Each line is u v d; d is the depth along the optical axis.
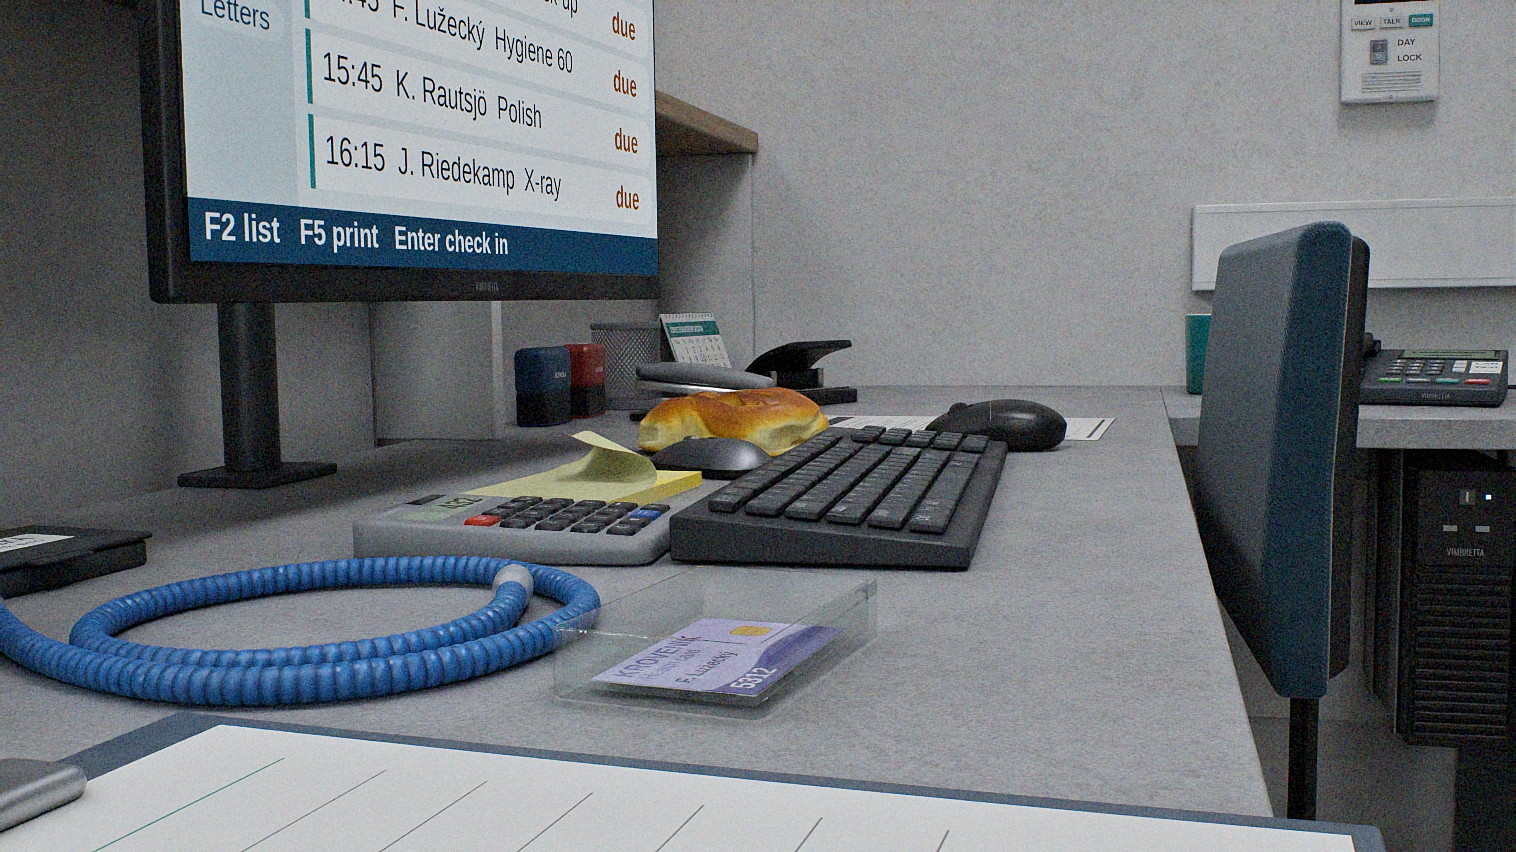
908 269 1.907
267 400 0.945
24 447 0.846
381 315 1.235
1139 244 1.822
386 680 0.412
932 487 0.758
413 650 0.444
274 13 0.686
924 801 0.312
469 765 0.341
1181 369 1.821
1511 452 1.699
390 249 0.781
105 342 0.914
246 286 0.672
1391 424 1.295
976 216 1.876
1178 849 0.281
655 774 0.333
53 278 0.868
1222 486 1.074
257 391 0.939
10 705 0.410
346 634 0.497
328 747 0.357
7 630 0.460
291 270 0.704
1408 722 1.386
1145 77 1.802
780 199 1.947
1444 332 1.731
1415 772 1.783
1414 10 1.684
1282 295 0.889
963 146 1.873
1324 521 0.870
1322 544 0.871
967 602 0.534
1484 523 1.342
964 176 1.876
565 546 0.621
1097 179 1.829
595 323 1.591
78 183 0.888
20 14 0.838
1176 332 1.819
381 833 0.297
